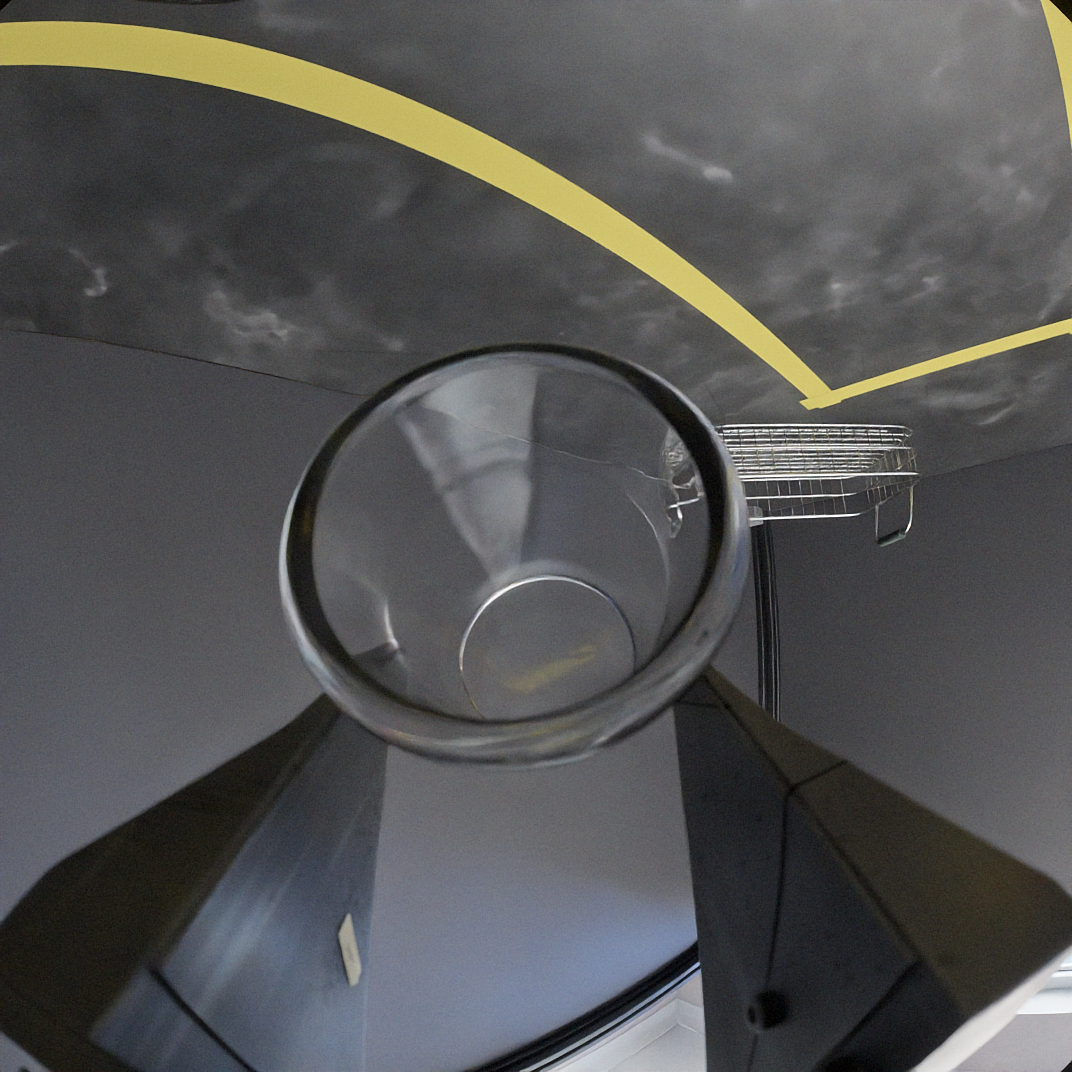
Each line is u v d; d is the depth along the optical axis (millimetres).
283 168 178
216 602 323
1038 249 166
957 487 571
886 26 86
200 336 303
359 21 110
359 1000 57
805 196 195
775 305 292
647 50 129
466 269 271
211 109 133
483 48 130
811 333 318
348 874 63
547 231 241
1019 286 205
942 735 541
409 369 384
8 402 225
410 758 398
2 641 210
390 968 336
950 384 353
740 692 72
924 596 601
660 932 553
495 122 169
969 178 144
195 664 305
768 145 168
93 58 79
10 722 202
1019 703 454
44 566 240
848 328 304
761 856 51
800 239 227
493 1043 370
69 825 213
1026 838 386
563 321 326
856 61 109
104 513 275
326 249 241
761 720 63
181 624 303
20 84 67
